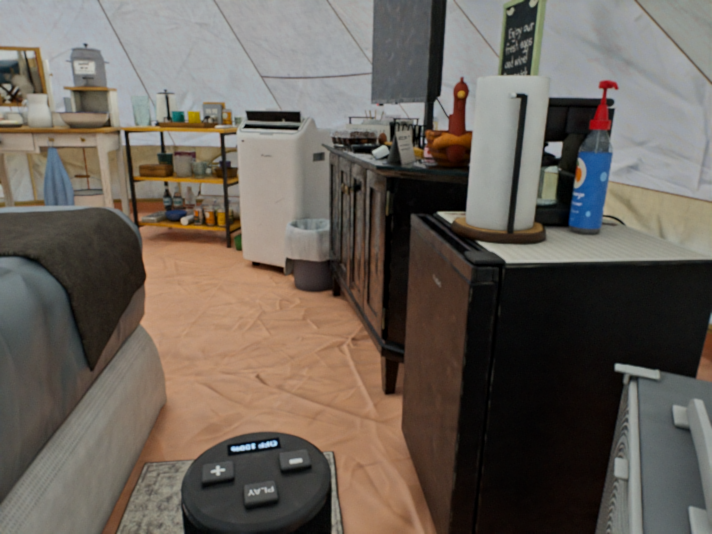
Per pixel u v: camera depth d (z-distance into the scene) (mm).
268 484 261
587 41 1578
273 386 1704
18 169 4203
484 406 927
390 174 1441
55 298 907
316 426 1494
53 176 3004
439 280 1022
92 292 1036
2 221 1130
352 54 2883
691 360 932
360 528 1132
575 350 900
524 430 939
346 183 2037
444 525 1021
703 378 1793
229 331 2121
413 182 1428
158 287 2627
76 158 4287
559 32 1645
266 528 240
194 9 3002
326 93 3291
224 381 1732
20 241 957
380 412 1567
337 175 2177
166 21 3111
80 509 1001
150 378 1449
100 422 1101
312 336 2082
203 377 1754
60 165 3003
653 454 523
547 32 1701
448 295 964
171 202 3748
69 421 1006
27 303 826
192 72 3483
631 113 1741
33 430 833
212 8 2985
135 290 1291
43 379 865
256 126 2835
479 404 913
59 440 959
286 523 243
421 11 1526
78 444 1000
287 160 2632
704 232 1965
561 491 990
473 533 1008
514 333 877
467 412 915
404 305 1543
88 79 3130
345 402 1618
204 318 2247
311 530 254
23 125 3236
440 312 1020
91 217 1178
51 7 3058
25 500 830
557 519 1010
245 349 1960
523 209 972
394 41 1815
